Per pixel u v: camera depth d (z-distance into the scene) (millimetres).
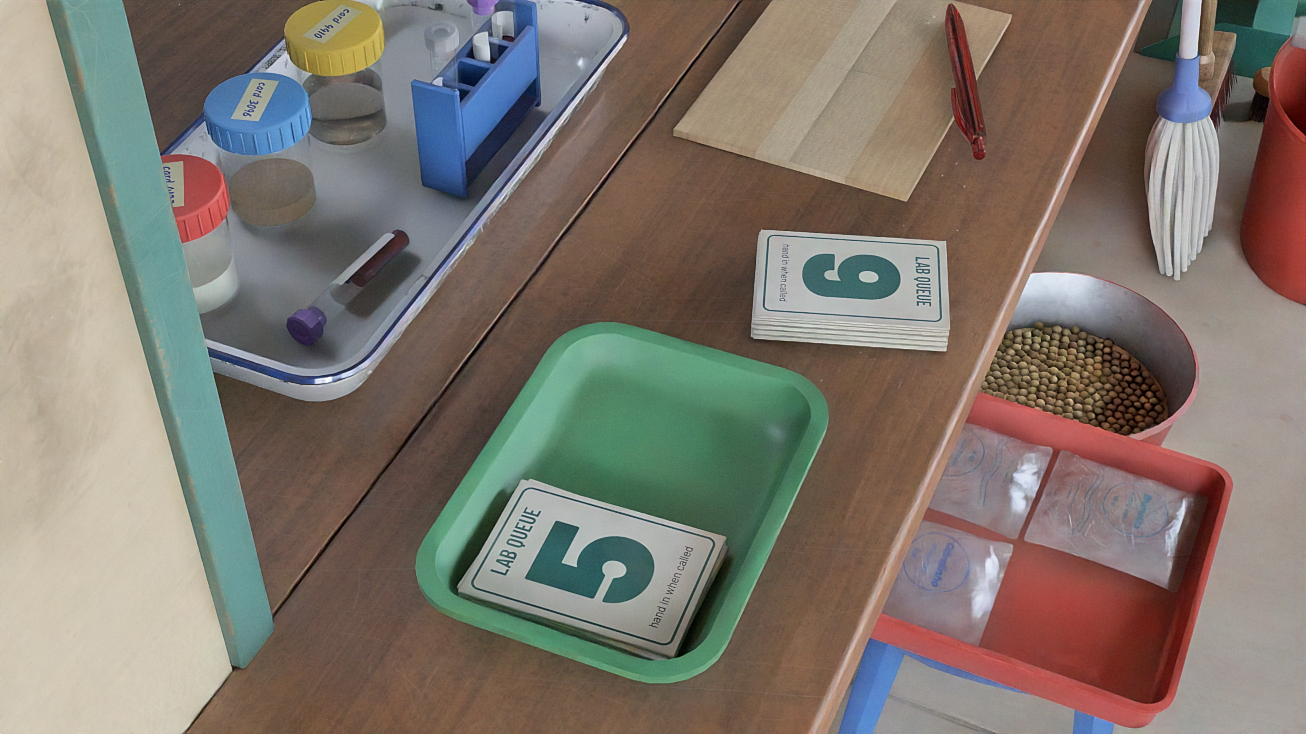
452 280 801
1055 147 877
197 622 610
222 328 773
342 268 803
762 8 968
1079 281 1995
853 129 879
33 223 463
